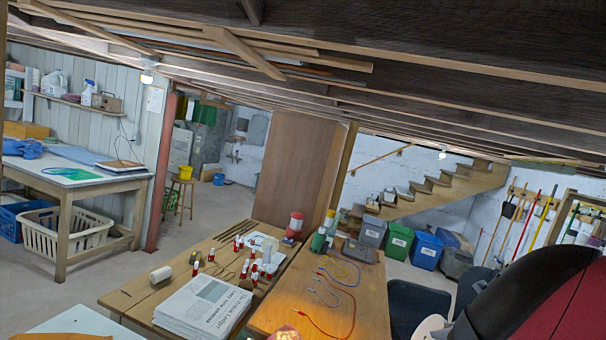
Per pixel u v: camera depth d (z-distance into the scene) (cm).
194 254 138.2
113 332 88.3
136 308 102.5
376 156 511.7
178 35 79.7
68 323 87.7
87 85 267.2
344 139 272.0
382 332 110.8
